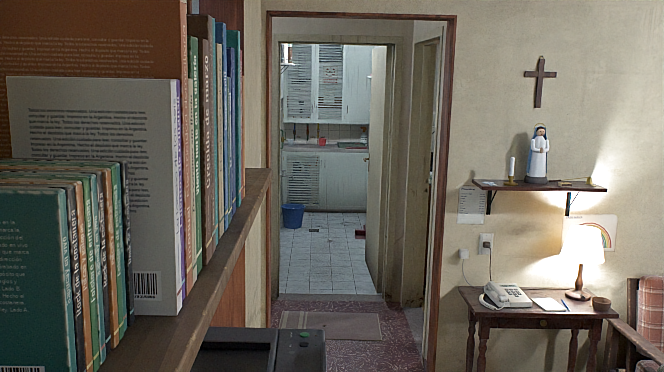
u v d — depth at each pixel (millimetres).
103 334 378
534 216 3074
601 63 2929
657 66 2937
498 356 3223
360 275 5341
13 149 427
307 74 7773
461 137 2987
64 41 451
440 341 3200
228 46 776
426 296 3624
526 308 2832
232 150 750
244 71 2271
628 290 3083
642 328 3001
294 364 1008
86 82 419
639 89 2957
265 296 3131
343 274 5357
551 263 3126
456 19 2866
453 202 3051
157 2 447
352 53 7423
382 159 4682
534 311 2798
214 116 607
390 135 4545
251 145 2566
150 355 391
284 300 4718
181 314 458
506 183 2883
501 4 2865
